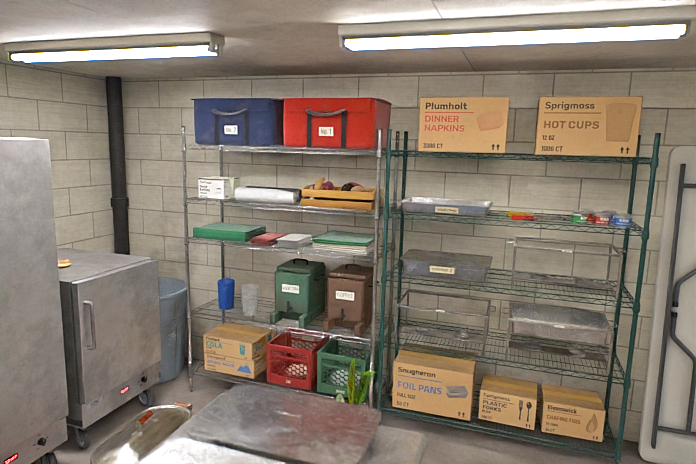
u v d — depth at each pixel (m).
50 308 2.529
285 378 3.356
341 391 3.232
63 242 3.645
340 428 1.484
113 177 3.916
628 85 2.845
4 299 2.295
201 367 3.988
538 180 3.074
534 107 3.021
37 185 2.408
